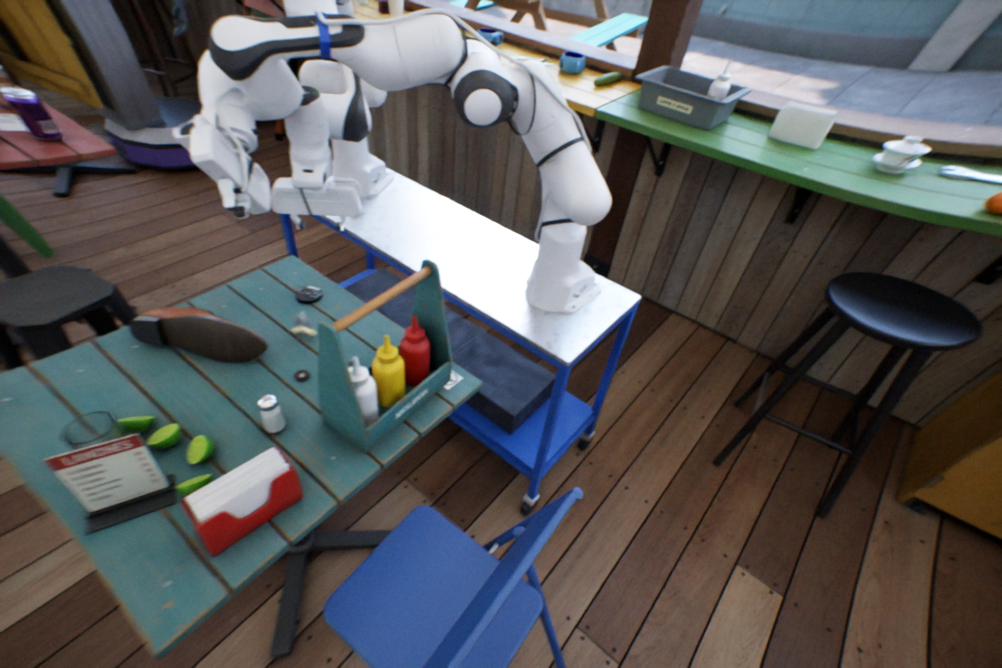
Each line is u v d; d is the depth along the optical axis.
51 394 1.078
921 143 1.764
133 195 3.017
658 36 2.074
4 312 1.639
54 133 1.811
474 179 3.066
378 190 1.807
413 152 3.287
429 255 1.564
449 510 1.752
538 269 1.376
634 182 2.430
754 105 1.972
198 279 2.528
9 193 2.898
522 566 0.832
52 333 1.644
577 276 1.386
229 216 2.950
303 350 1.217
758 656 1.522
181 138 0.980
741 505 1.863
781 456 2.036
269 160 3.479
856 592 1.688
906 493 1.904
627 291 1.510
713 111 1.819
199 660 1.413
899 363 2.116
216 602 0.818
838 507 1.896
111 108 3.025
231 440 1.026
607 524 1.764
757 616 1.597
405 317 1.964
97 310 1.982
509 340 2.389
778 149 1.786
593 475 1.898
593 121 2.420
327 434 1.052
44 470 0.962
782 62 6.200
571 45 2.371
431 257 1.557
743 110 2.020
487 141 2.869
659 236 2.486
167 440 0.977
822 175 1.652
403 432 1.069
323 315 1.311
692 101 1.844
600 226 2.652
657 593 1.615
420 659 1.023
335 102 1.195
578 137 1.120
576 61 2.178
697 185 2.259
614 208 2.552
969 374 2.014
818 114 1.757
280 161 3.483
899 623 1.645
